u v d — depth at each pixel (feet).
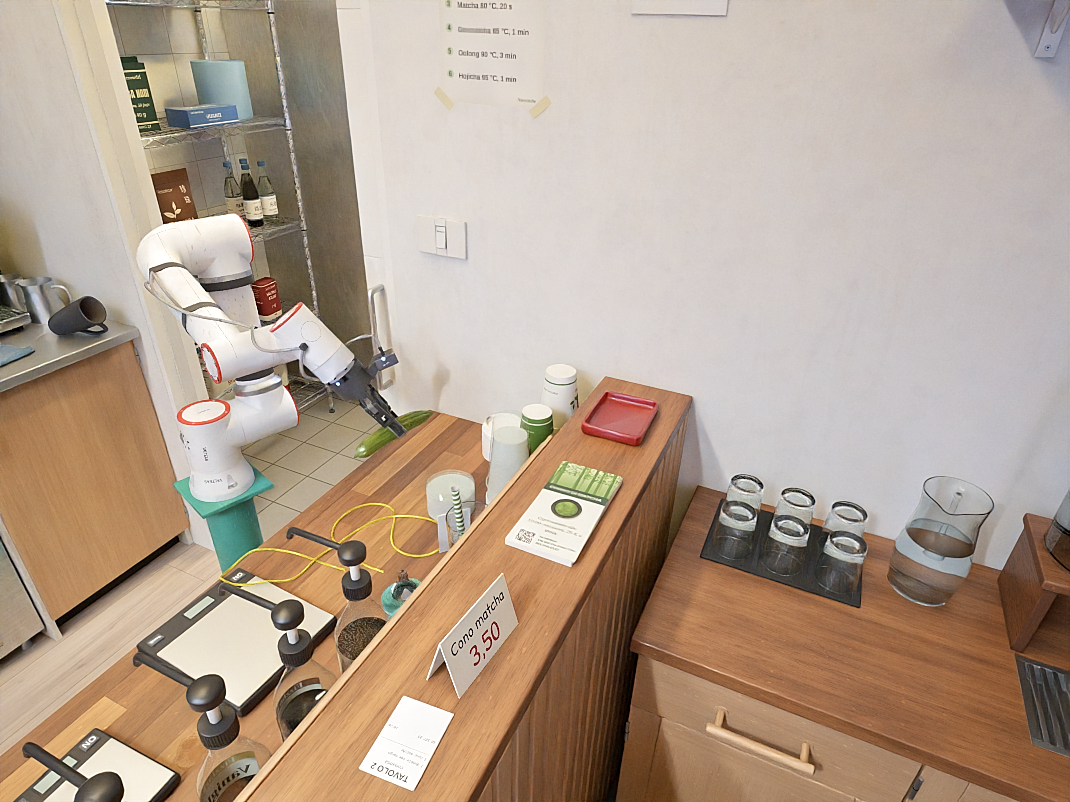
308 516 4.154
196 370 7.101
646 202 3.826
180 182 7.911
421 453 4.789
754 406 4.105
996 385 3.458
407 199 4.533
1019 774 2.806
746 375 4.036
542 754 2.774
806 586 3.702
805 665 3.264
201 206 9.342
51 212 6.381
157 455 7.330
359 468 4.611
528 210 4.174
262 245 10.498
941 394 3.596
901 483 3.918
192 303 4.174
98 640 6.863
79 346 6.194
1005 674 3.245
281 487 9.170
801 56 3.182
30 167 6.206
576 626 2.855
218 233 4.769
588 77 3.653
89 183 5.935
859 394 3.790
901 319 3.514
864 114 3.176
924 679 3.209
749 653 3.319
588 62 3.618
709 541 4.003
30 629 6.603
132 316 6.573
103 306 6.365
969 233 3.208
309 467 9.594
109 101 5.631
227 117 8.049
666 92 3.515
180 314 4.186
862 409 3.821
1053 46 2.766
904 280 3.424
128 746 2.768
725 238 3.723
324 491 9.115
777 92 3.293
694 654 3.306
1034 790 2.749
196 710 1.968
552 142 3.908
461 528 3.422
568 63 3.666
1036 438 3.489
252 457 9.779
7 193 6.557
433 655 2.460
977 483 3.726
